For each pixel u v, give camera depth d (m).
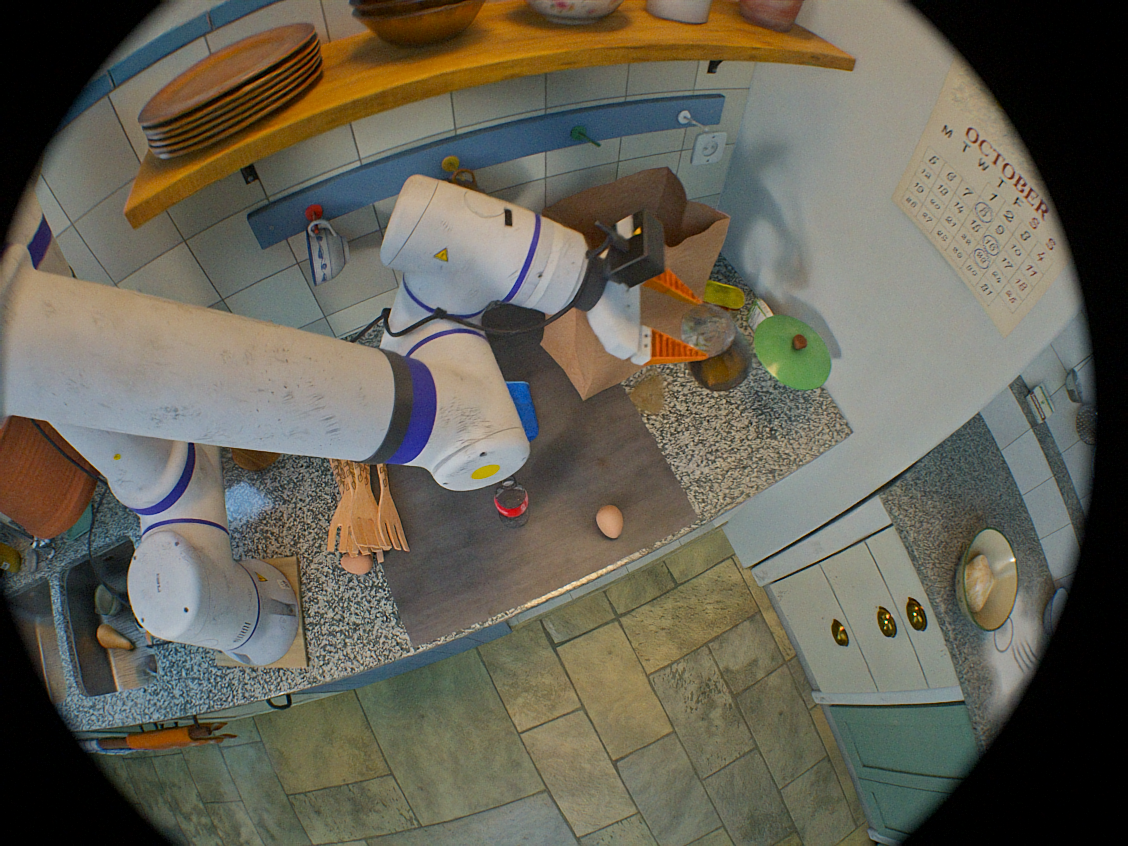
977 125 0.378
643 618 1.623
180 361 0.262
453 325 0.523
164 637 0.490
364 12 0.353
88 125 0.343
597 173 0.873
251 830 1.172
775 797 1.267
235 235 0.645
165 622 0.494
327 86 0.385
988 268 0.483
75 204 0.417
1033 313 0.424
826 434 0.936
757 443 0.930
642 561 1.605
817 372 0.828
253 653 0.684
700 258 0.767
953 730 0.714
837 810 1.191
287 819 1.225
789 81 0.689
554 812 1.305
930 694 0.817
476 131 0.688
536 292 0.497
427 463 0.462
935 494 0.863
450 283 0.485
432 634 0.780
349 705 1.473
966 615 0.674
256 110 0.337
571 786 1.352
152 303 0.256
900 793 0.910
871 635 1.044
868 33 0.461
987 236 0.460
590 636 1.600
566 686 1.522
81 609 0.816
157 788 1.177
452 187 0.457
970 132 0.398
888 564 0.937
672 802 1.303
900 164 0.566
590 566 0.832
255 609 0.661
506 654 1.575
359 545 0.786
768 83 0.740
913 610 0.846
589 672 1.543
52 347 0.187
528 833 1.265
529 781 1.363
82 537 0.822
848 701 1.208
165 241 0.574
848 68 0.511
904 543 0.841
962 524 0.825
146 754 1.250
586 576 0.826
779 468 0.905
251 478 0.904
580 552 0.843
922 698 0.849
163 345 0.252
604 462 0.916
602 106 0.726
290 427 0.337
